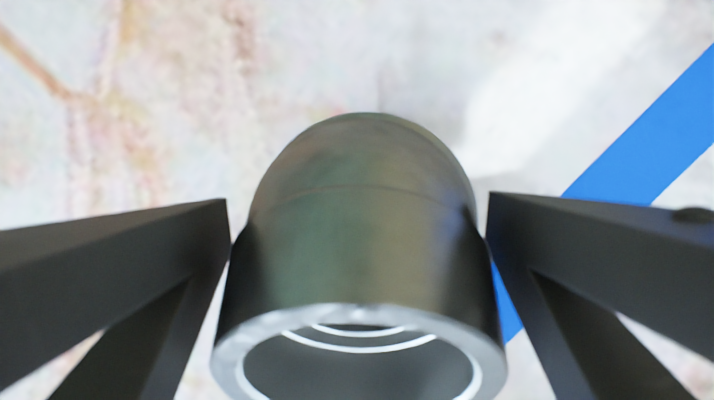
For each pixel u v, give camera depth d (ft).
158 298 0.263
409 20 0.417
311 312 0.230
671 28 0.398
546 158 0.414
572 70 0.407
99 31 0.442
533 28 0.408
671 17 0.398
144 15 0.437
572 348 0.235
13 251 0.166
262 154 0.436
